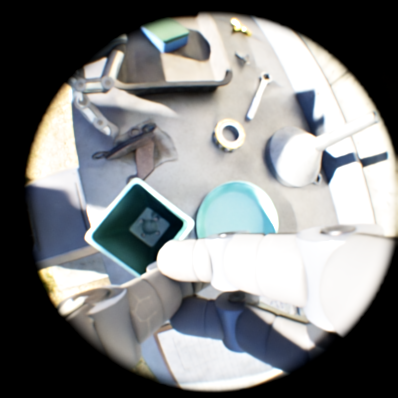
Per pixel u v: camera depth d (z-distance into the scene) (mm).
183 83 261
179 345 251
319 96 319
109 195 254
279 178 322
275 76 364
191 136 297
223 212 291
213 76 317
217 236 57
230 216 294
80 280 913
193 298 62
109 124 213
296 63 336
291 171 304
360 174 291
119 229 232
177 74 298
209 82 273
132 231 253
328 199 363
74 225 721
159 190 274
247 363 275
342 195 340
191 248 57
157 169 276
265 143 334
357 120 194
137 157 262
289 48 334
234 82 332
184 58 305
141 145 260
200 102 308
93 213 245
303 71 329
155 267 67
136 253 220
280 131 319
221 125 295
